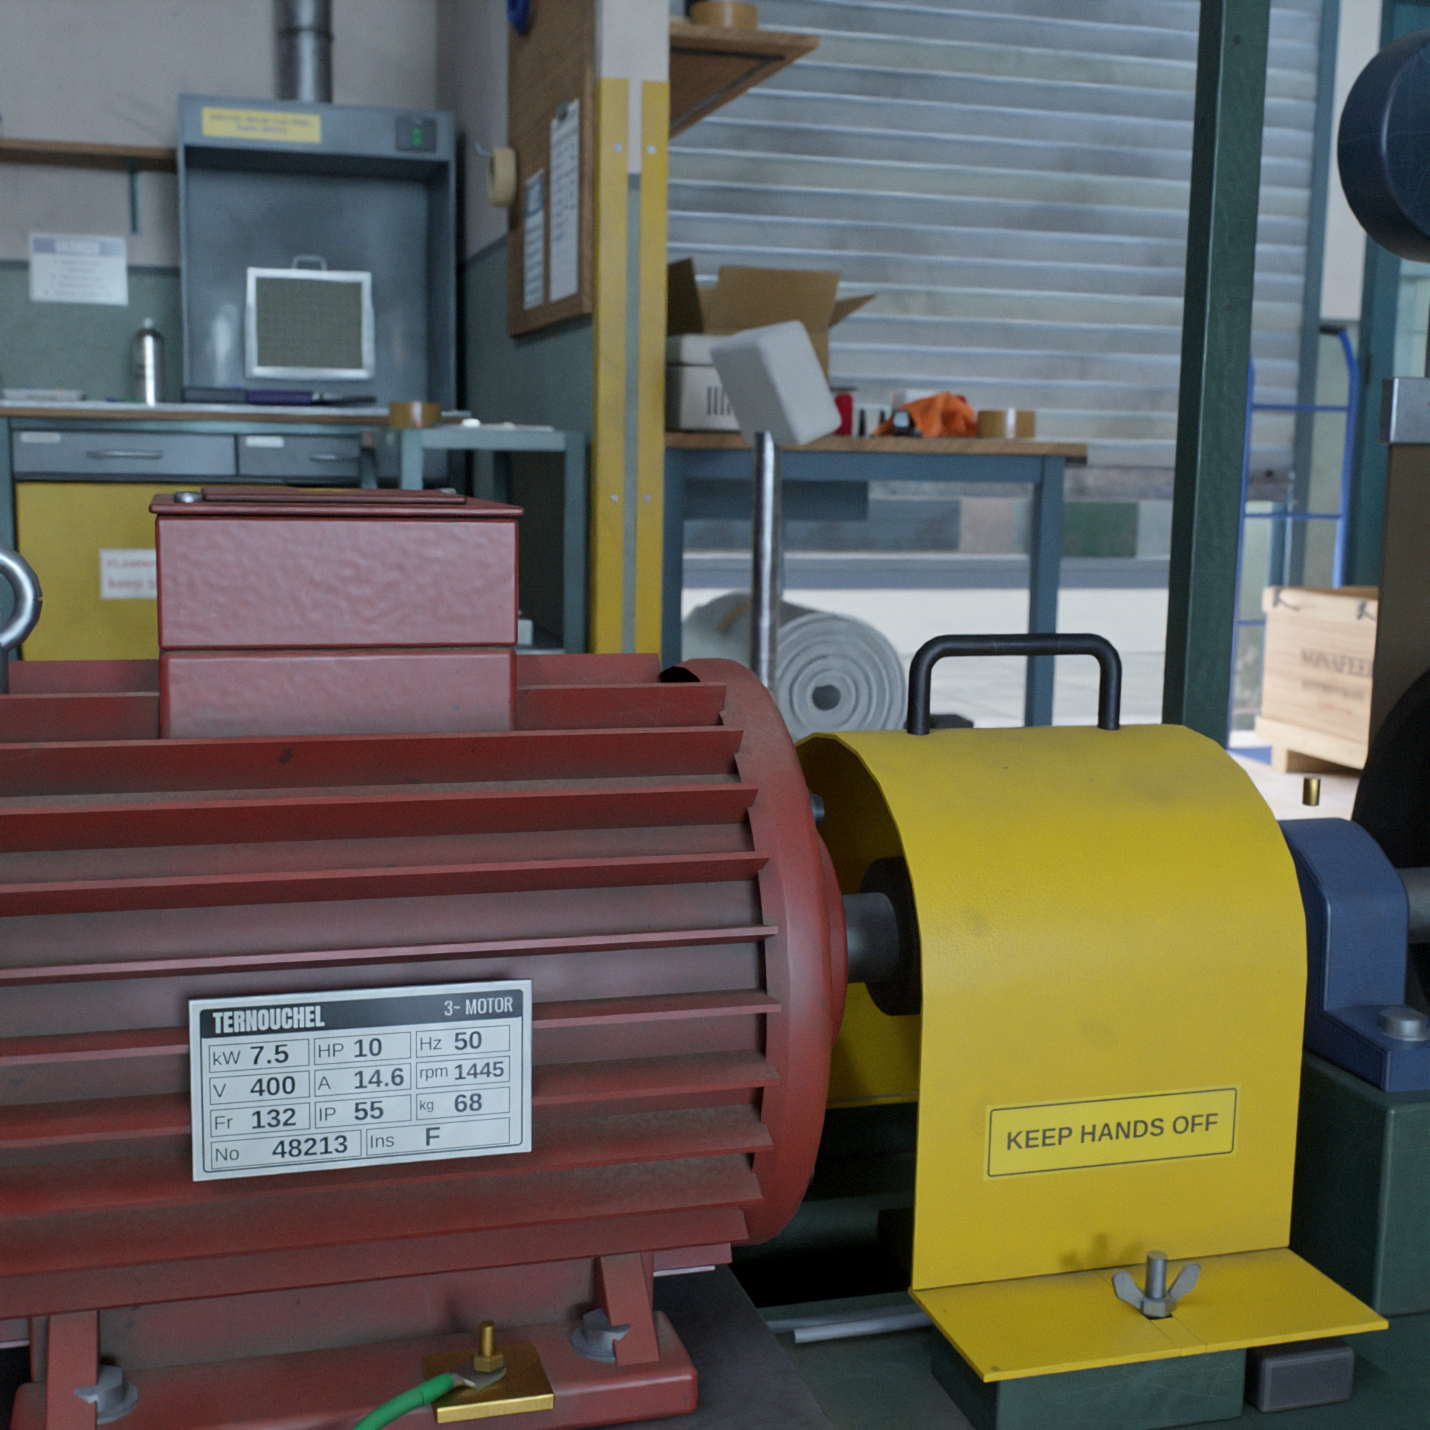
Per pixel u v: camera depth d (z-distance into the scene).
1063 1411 0.648
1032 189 4.753
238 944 0.608
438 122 3.924
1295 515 4.907
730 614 3.294
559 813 0.644
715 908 0.655
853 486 3.939
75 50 4.171
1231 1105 0.722
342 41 4.327
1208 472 1.007
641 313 2.768
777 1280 0.982
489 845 0.643
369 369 4.313
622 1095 0.624
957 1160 0.692
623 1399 0.633
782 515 3.904
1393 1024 0.767
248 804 0.606
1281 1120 0.730
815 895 0.652
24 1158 0.595
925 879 0.687
